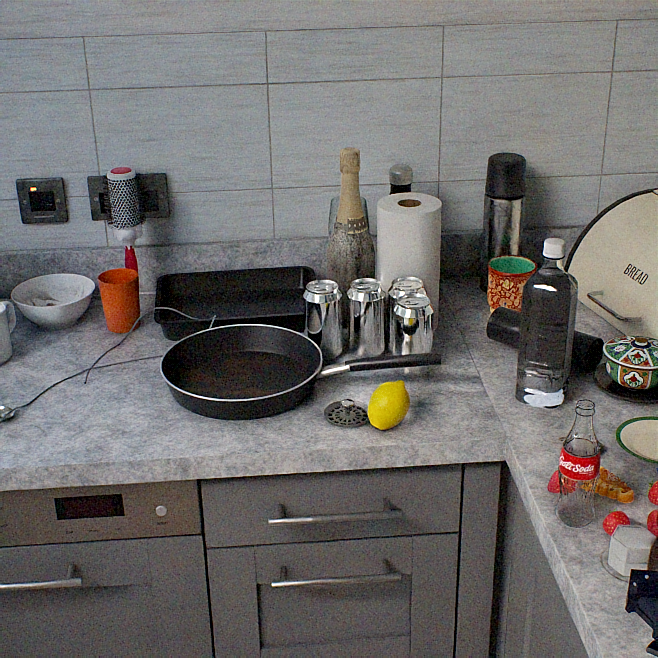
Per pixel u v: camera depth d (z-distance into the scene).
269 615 1.686
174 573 1.623
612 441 1.526
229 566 1.626
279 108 1.903
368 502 1.594
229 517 1.585
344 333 1.858
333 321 1.733
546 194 2.022
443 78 1.905
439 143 1.959
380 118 1.927
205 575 1.630
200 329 1.827
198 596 1.647
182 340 1.737
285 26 1.847
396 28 1.857
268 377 1.706
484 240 1.963
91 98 1.866
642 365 1.600
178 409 1.628
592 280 1.911
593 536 1.327
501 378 1.701
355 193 1.785
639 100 1.954
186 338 1.744
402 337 1.678
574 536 1.327
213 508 1.575
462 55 1.888
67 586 1.563
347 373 1.724
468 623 1.719
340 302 1.732
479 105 1.932
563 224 2.053
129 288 1.834
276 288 2.023
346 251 1.805
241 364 1.748
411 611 1.698
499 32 1.876
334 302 1.719
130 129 1.896
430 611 1.701
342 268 1.818
